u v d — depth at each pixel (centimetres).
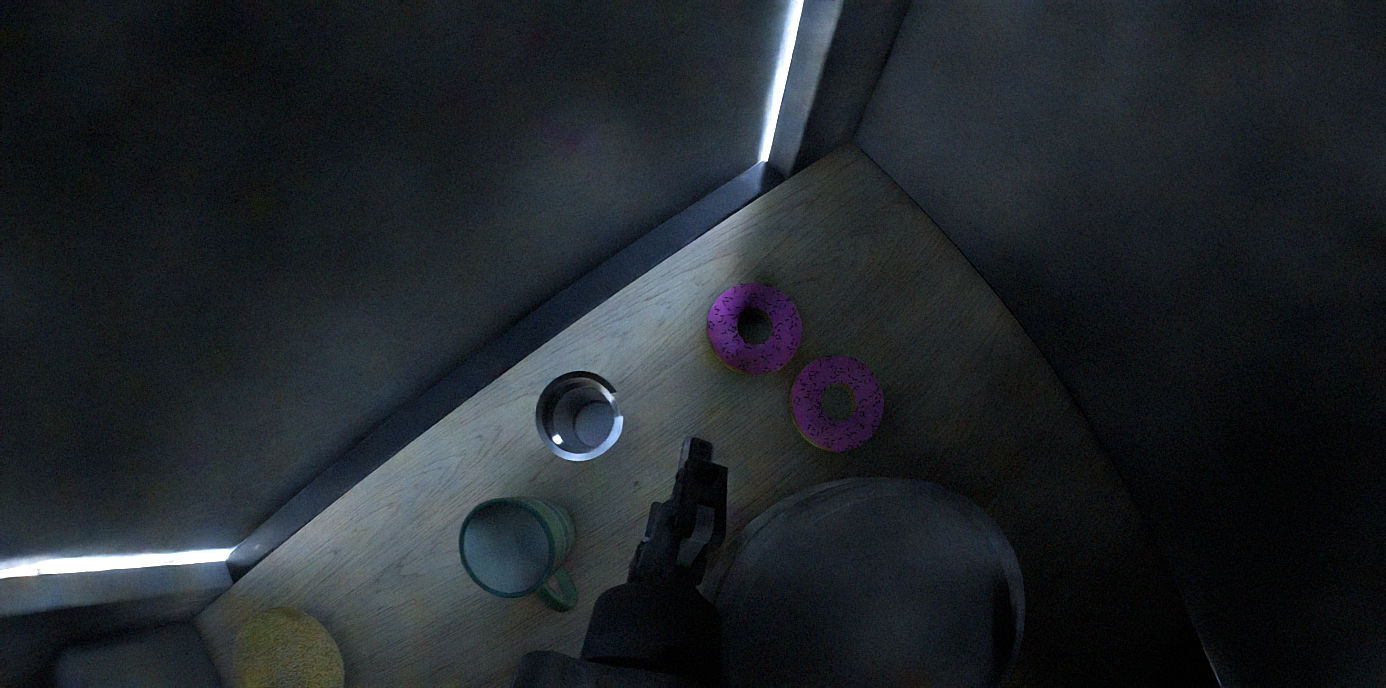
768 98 47.5
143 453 22.9
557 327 51.7
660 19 29.4
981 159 41.6
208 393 25.9
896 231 54.1
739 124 48.7
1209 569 29.7
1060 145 31.8
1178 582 35.4
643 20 28.6
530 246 43.6
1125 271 31.7
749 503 45.1
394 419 48.9
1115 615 36.5
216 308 22.1
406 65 20.6
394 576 43.1
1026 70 30.3
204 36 11.2
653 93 36.2
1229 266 20.5
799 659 23.5
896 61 43.0
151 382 20.4
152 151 12.5
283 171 19.9
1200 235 22.3
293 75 16.2
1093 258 34.8
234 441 32.0
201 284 20.0
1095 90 25.3
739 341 47.0
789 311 47.7
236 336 25.0
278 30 13.9
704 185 56.0
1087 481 42.8
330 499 45.9
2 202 6.9
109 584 23.2
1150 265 28.6
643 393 49.1
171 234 16.2
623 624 19.4
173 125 12.7
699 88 39.2
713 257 53.7
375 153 23.9
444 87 23.6
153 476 25.2
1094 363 40.7
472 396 49.9
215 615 39.8
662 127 41.0
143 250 15.1
